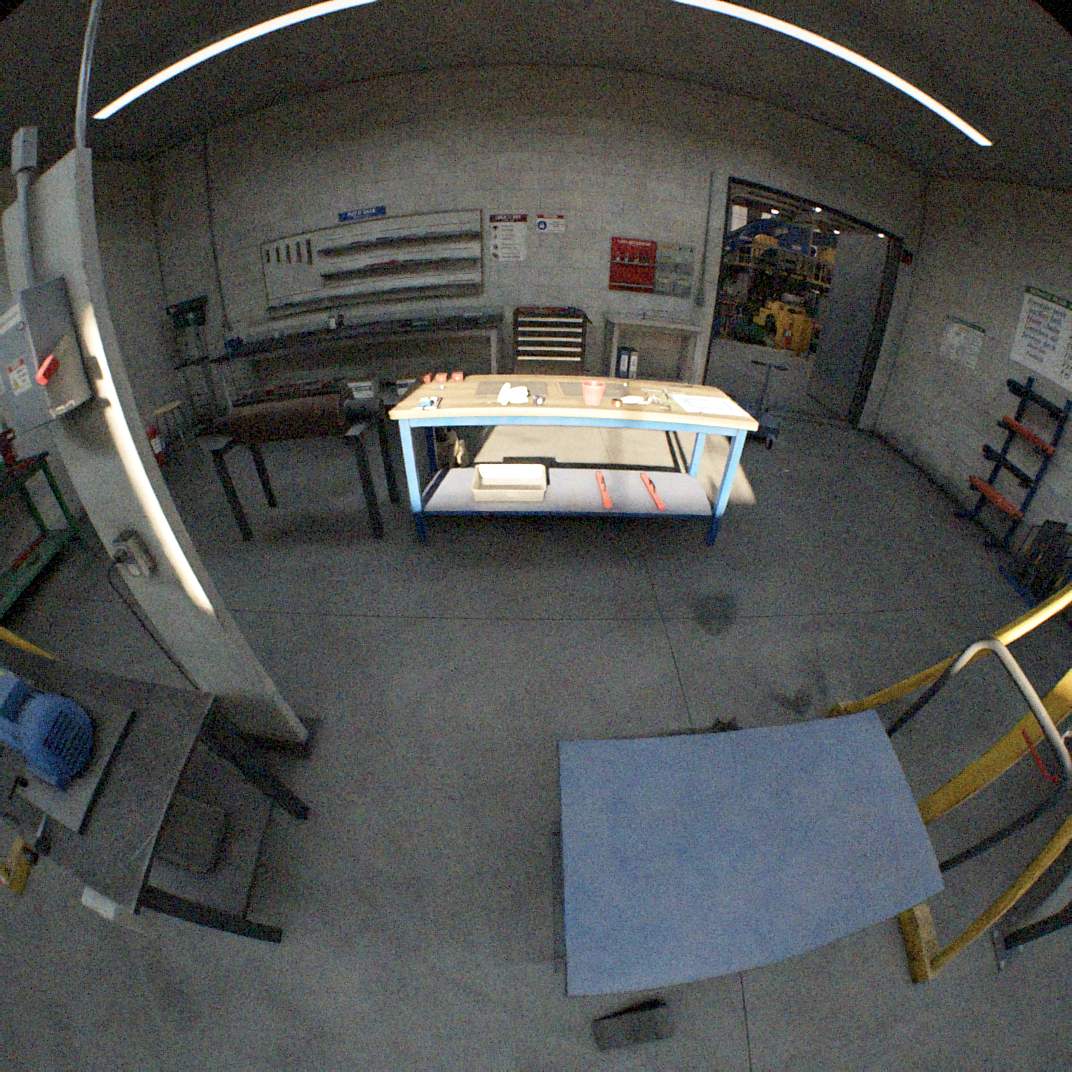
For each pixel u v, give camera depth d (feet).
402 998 2.655
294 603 6.673
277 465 10.812
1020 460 7.482
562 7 4.182
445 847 3.931
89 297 1.445
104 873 1.462
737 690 5.460
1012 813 3.132
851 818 2.153
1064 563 6.042
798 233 46.708
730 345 27.286
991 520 8.958
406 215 10.505
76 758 1.788
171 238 9.567
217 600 3.256
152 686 2.656
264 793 3.543
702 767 2.591
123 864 1.561
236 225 9.886
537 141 9.075
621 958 1.695
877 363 12.901
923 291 10.011
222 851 2.987
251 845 3.101
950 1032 1.284
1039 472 6.704
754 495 9.645
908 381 12.127
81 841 1.556
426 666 5.801
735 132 8.247
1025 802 3.160
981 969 1.713
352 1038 2.244
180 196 8.574
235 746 2.976
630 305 12.602
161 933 2.547
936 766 4.097
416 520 7.672
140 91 2.643
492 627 6.384
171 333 11.920
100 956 1.983
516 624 6.437
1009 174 3.644
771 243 46.065
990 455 8.103
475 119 8.525
